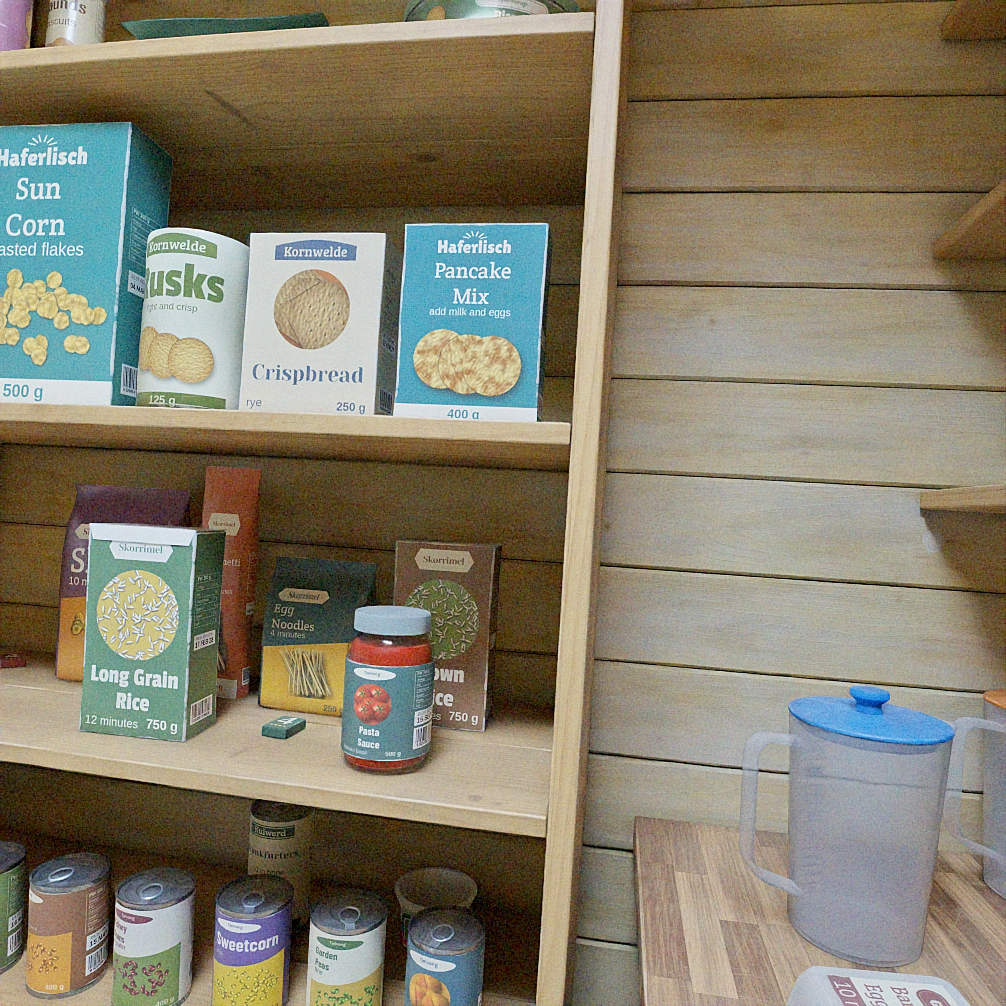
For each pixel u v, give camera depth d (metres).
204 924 0.803
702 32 0.855
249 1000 0.648
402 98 0.662
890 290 0.819
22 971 0.699
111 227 0.667
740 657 0.838
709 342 0.849
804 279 0.833
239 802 0.940
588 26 0.554
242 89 0.660
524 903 0.876
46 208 0.677
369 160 0.788
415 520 0.905
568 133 0.707
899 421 0.813
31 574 0.995
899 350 0.814
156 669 0.667
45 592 0.991
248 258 0.679
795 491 0.831
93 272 0.669
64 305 0.673
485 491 0.891
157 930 0.652
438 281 0.626
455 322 0.623
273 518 0.936
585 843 0.865
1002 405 0.796
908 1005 0.414
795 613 0.829
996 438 0.796
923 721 0.608
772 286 0.844
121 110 0.707
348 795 0.577
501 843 0.882
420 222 0.909
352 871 0.912
